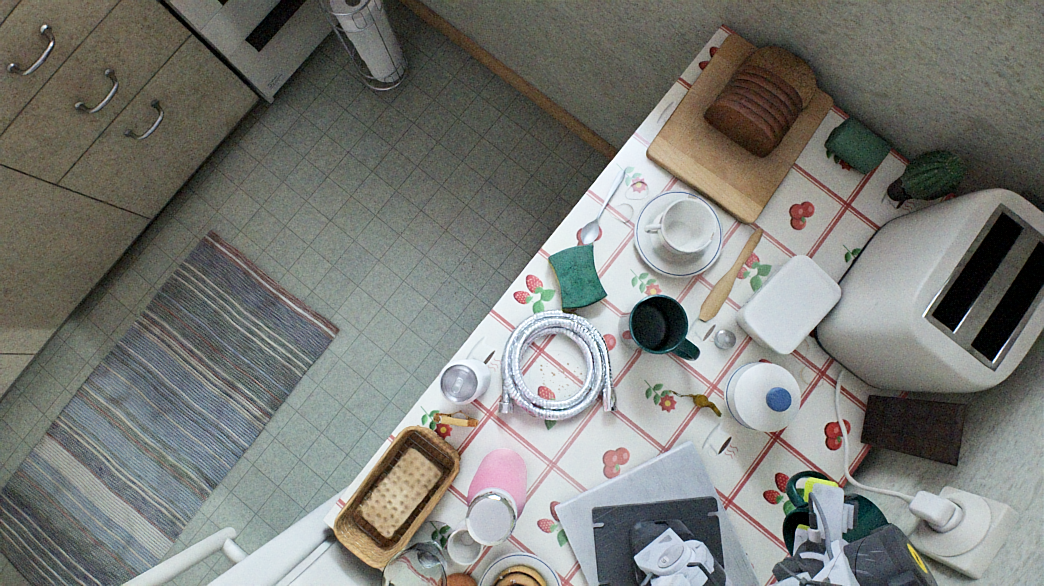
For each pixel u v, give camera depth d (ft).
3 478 4.755
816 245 2.514
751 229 2.523
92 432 4.786
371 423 4.811
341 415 4.819
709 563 1.818
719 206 2.518
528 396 2.370
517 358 2.362
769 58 2.480
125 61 3.549
